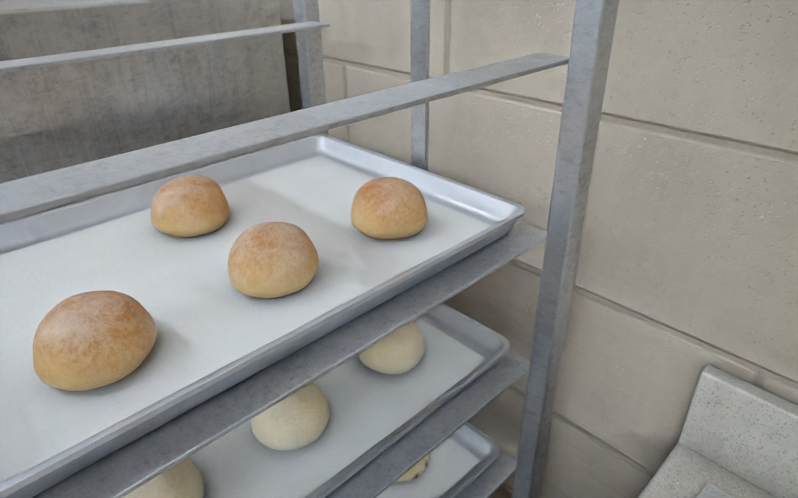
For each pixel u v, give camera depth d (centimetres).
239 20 77.3
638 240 56.0
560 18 54.0
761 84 43.6
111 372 33.9
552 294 54.1
